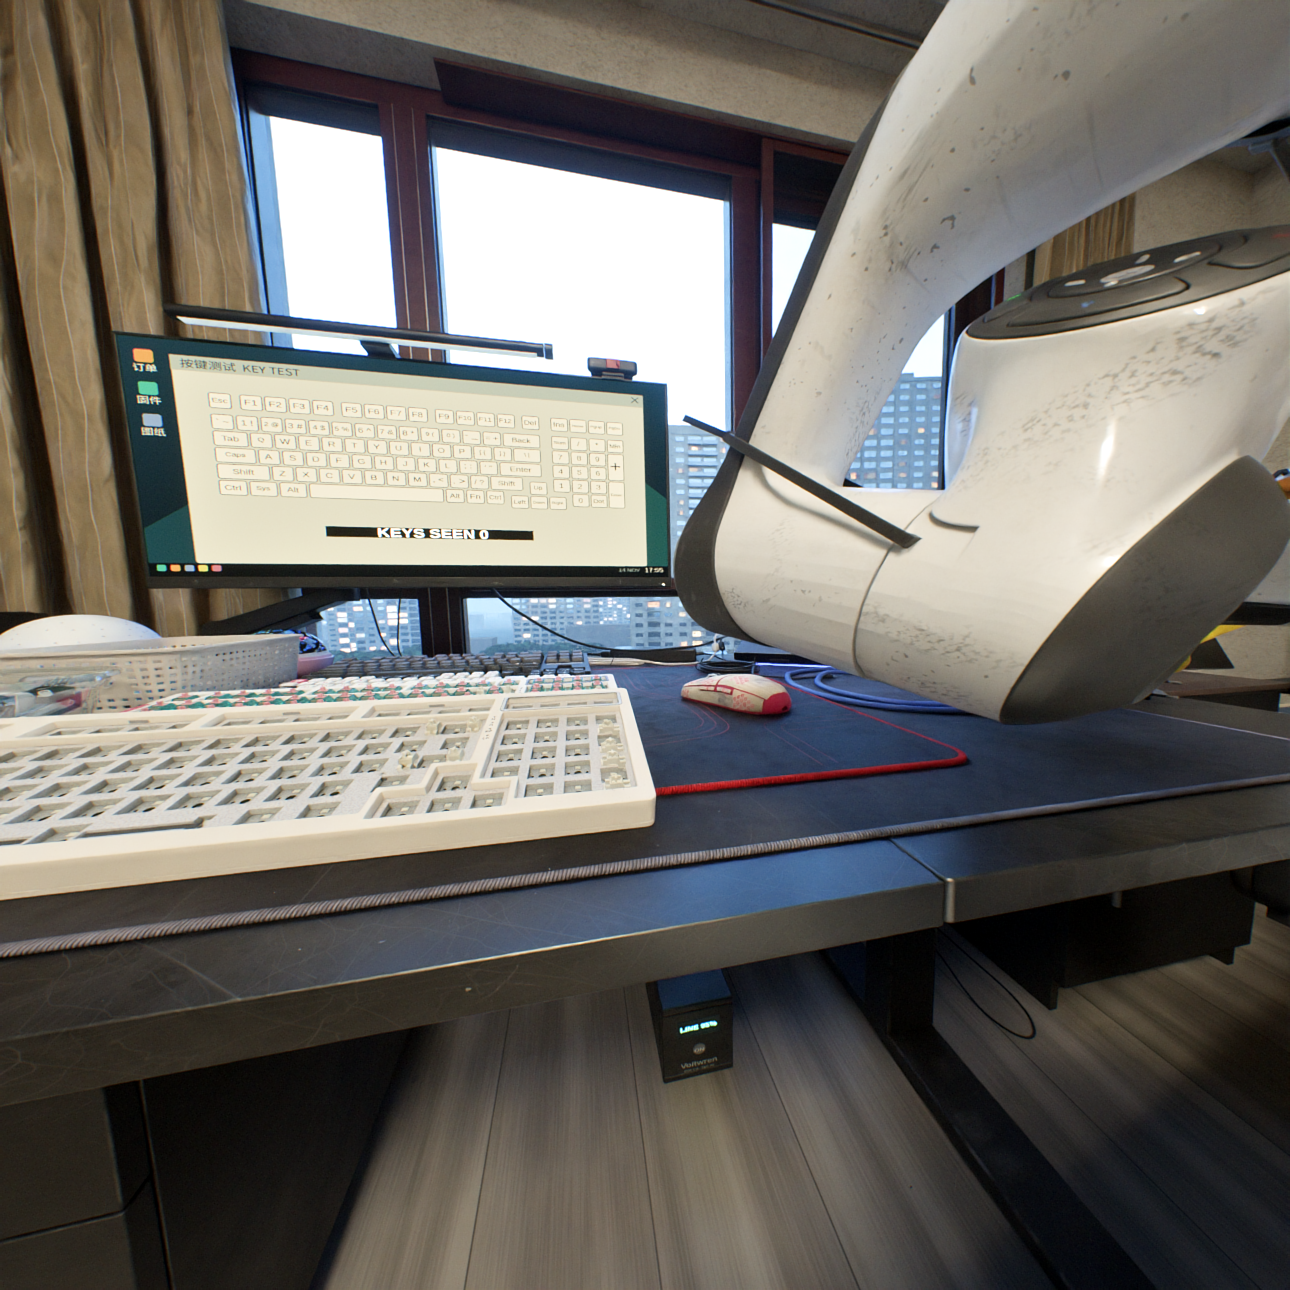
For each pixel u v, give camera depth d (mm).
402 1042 621
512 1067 642
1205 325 95
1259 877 416
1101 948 707
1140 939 724
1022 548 110
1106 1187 503
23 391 771
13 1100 116
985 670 117
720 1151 540
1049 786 257
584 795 210
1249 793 250
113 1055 120
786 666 764
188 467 580
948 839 205
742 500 180
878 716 421
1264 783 261
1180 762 293
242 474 593
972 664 119
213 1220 307
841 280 148
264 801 208
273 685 527
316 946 145
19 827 186
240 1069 336
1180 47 98
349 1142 479
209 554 594
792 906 161
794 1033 688
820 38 998
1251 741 334
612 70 942
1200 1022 698
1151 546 100
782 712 428
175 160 745
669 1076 617
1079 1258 428
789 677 606
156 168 779
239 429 588
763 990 765
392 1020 135
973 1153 511
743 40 991
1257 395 105
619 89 951
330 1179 442
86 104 706
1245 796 246
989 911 180
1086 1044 665
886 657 140
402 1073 636
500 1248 461
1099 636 102
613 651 860
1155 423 103
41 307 720
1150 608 99
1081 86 106
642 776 226
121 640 530
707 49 977
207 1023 124
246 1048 127
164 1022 122
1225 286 94
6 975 135
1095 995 747
